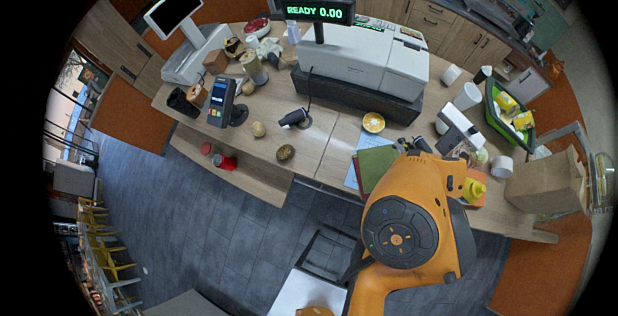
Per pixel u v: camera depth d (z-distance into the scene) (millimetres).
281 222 1297
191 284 1062
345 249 1222
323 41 367
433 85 569
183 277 1078
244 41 687
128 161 1515
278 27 703
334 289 482
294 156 502
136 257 1058
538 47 761
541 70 716
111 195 1329
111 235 1084
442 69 596
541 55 733
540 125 973
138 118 1013
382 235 124
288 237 1260
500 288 800
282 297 470
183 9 336
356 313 129
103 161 1559
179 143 769
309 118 534
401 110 449
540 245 598
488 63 1181
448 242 117
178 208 1322
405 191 125
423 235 104
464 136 204
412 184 131
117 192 1352
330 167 490
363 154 481
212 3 1253
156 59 957
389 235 121
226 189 1383
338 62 386
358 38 377
